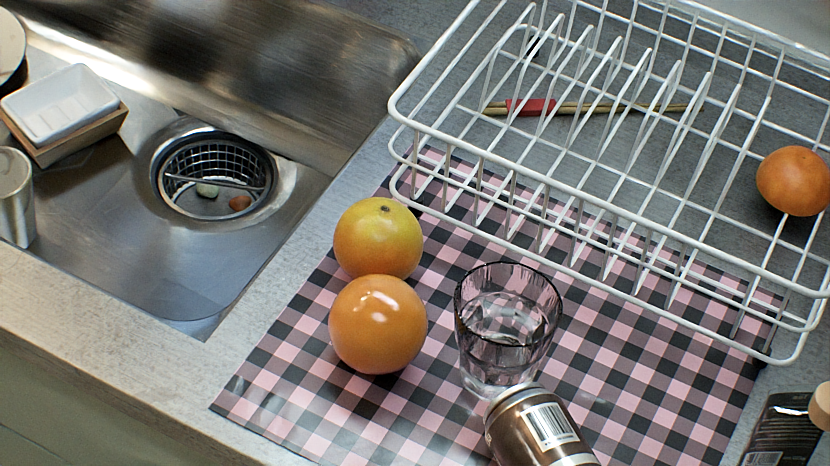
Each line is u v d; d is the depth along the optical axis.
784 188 1.250
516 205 1.260
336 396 1.097
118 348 1.108
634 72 1.252
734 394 1.138
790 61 1.368
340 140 1.539
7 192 1.430
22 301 1.129
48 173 1.493
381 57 1.440
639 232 1.255
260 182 1.599
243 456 1.054
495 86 1.370
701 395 1.134
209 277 1.417
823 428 0.941
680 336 1.175
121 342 1.112
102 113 1.503
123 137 1.542
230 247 1.448
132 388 1.083
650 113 1.222
